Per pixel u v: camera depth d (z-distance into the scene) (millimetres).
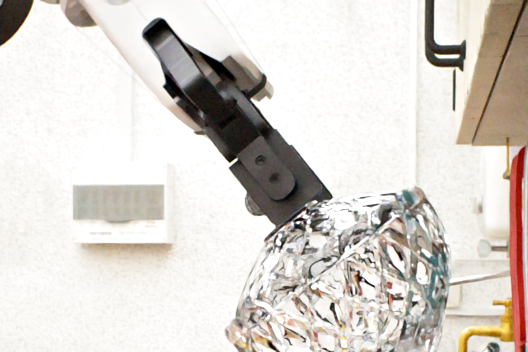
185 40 483
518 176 932
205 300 3093
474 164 2948
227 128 485
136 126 3105
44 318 3179
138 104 3101
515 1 556
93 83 3121
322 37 3003
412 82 2947
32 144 3161
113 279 3137
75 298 3159
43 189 3161
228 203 3069
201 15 483
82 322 3159
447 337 2981
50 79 3143
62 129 3143
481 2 646
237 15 3040
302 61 3015
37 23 3142
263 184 493
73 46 3127
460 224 2961
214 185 3073
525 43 654
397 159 2982
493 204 2177
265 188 492
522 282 917
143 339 3130
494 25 613
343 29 2992
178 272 3103
